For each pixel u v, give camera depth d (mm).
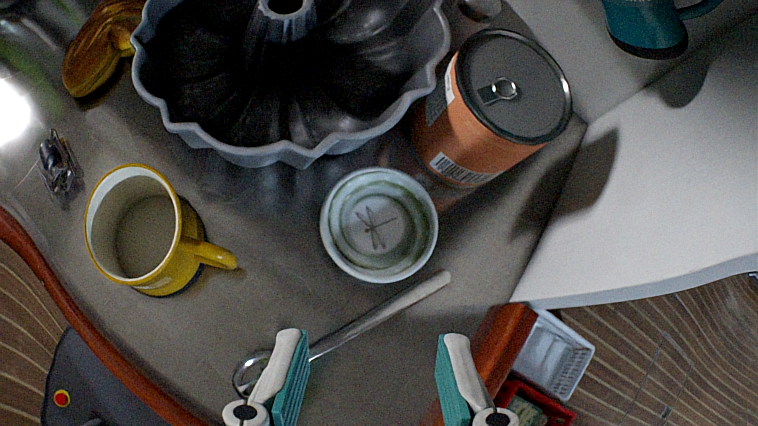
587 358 1278
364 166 400
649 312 1524
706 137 222
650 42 234
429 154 390
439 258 398
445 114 337
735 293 1796
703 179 213
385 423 355
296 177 383
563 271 344
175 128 268
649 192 282
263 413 140
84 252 319
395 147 411
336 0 424
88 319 286
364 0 415
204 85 371
